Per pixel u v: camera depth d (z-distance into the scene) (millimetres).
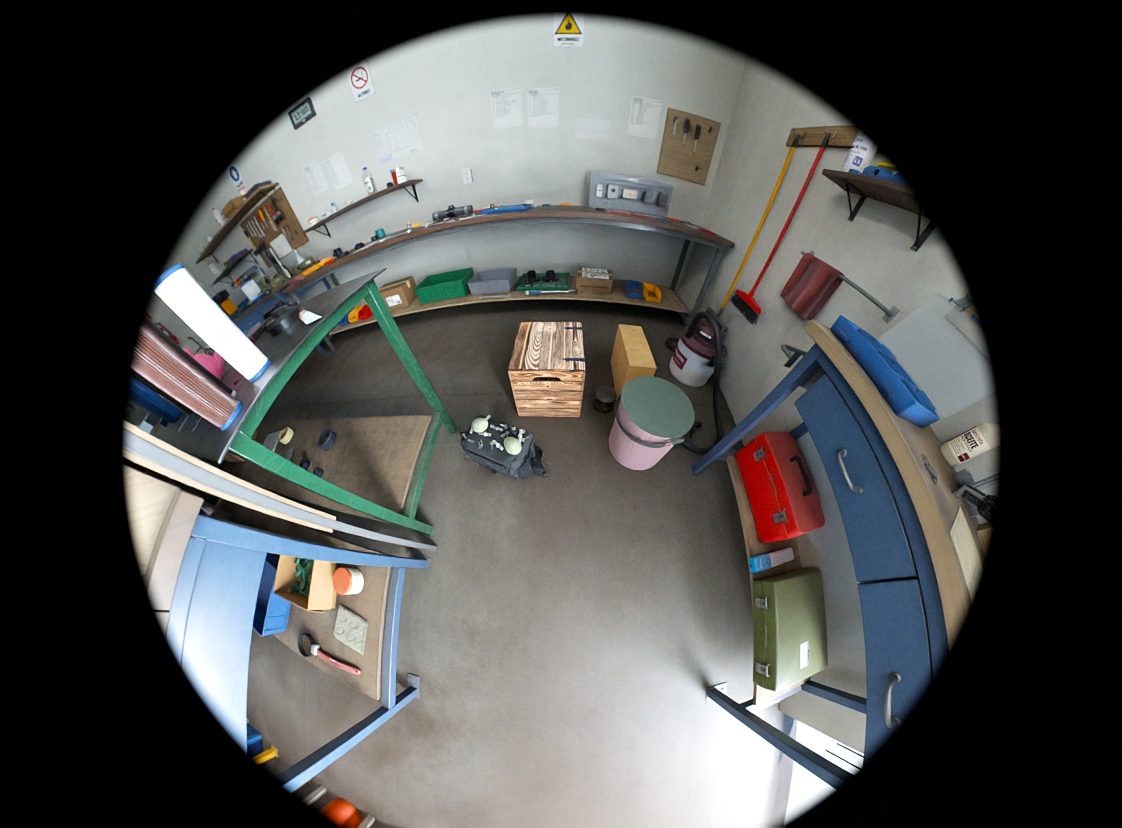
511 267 1695
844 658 288
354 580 544
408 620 697
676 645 664
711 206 974
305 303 419
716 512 939
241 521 604
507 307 1816
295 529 642
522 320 1688
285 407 1328
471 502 973
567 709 550
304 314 286
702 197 978
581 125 663
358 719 408
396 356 1527
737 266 948
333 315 347
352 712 419
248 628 139
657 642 678
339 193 766
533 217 914
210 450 140
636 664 638
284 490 729
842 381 293
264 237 726
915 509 127
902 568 133
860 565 220
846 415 292
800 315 577
